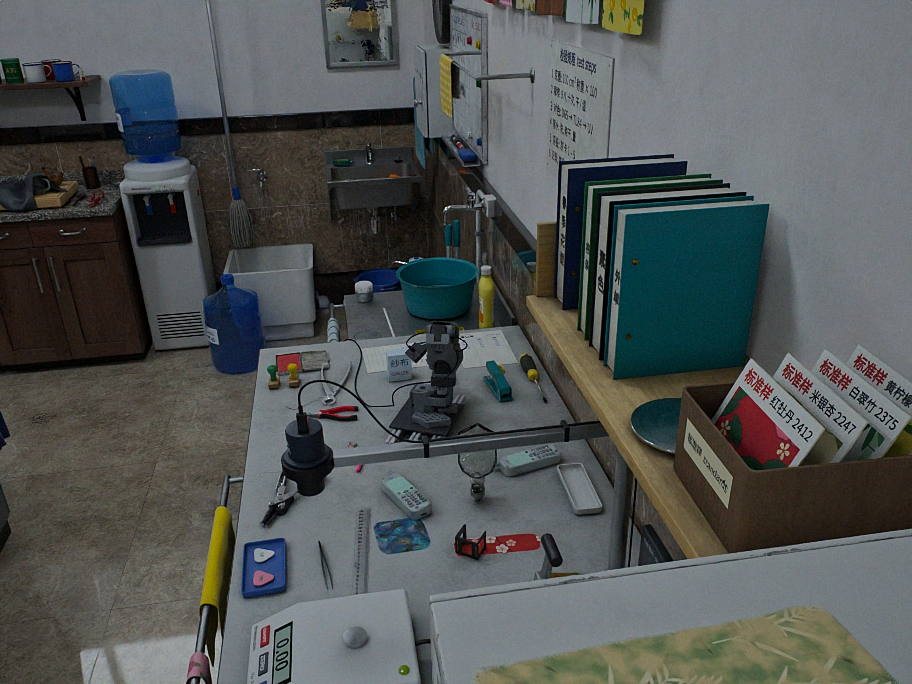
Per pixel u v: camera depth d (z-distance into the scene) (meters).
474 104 2.703
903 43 0.723
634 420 0.895
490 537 1.451
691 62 1.137
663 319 0.976
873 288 0.795
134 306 3.766
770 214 0.969
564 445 1.719
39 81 3.537
